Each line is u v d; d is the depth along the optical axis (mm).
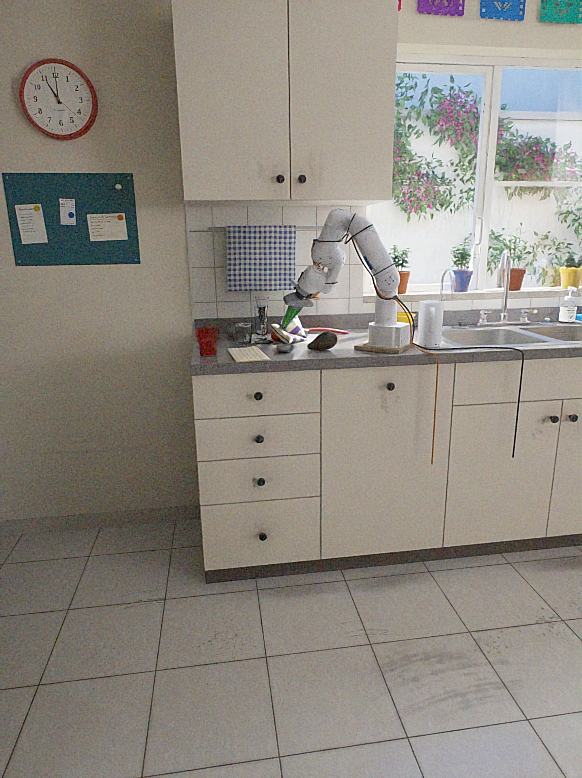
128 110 2094
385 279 1805
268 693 1579
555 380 2011
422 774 1333
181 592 2042
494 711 1508
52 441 2388
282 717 1498
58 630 1850
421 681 1614
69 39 2004
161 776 1337
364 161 1960
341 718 1493
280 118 1880
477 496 2093
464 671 1649
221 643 1779
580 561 2203
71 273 2218
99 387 2357
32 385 2312
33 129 2063
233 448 1890
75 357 2308
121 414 2403
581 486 2154
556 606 1935
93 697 1573
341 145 1933
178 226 2232
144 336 2329
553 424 2059
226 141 1873
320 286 1942
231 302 2342
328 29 1830
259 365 1803
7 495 2422
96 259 2213
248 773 1341
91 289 2246
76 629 1853
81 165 2119
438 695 1564
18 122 2049
